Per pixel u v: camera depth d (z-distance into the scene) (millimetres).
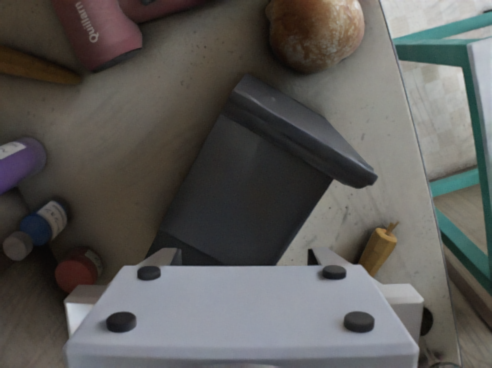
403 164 500
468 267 769
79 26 394
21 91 487
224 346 75
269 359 73
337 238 533
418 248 534
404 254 537
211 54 468
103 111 492
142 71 476
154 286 100
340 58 428
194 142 500
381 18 448
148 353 74
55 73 461
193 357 73
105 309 88
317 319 84
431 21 1153
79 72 478
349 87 473
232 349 74
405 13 1150
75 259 515
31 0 452
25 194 530
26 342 454
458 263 884
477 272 727
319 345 74
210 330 80
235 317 85
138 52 449
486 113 545
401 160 498
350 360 73
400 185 508
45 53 472
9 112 496
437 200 1179
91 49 401
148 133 499
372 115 483
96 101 488
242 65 470
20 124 500
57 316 526
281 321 83
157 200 525
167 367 74
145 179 517
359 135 491
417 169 501
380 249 503
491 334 670
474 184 1092
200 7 452
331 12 392
